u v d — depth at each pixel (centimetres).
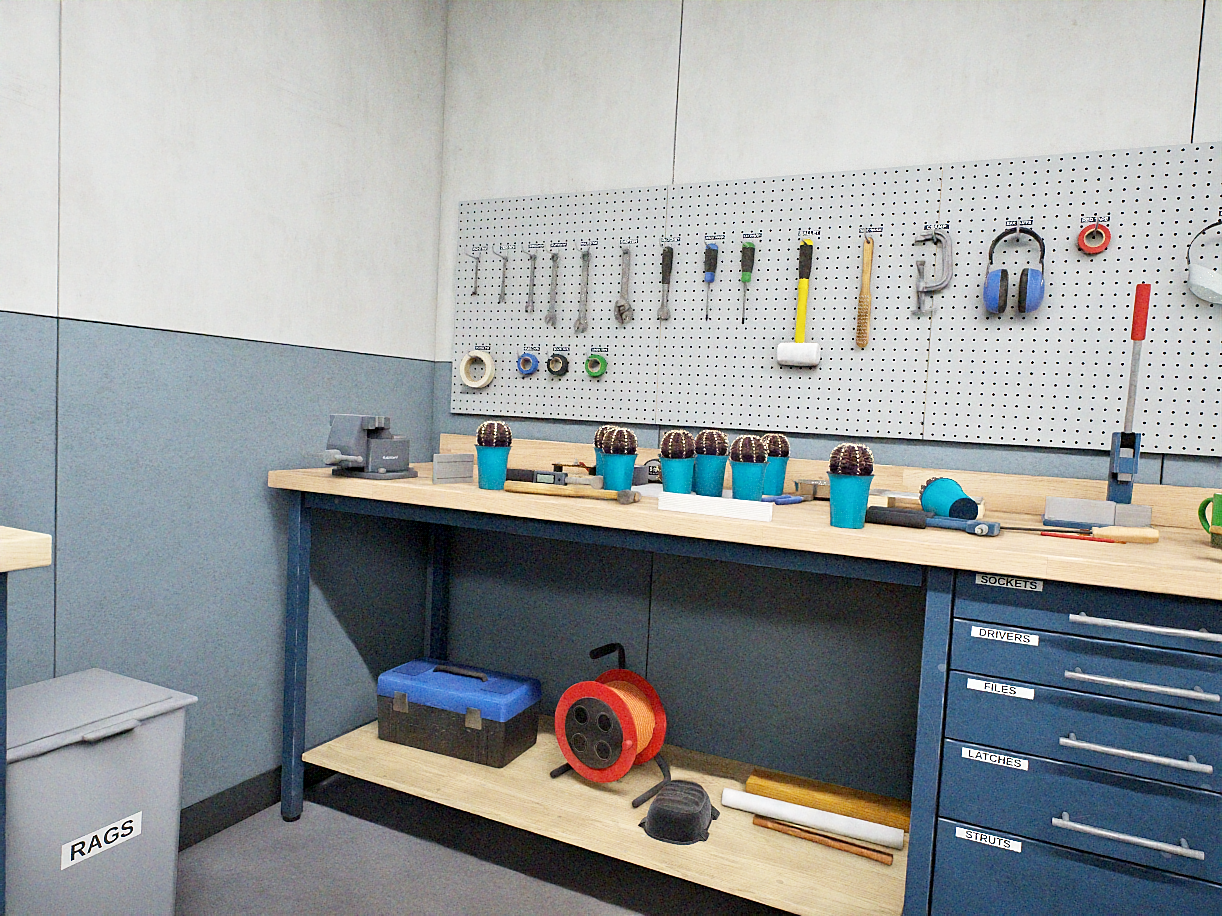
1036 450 194.8
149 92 178.3
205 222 192.5
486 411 259.4
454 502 182.6
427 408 269.3
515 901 184.8
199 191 190.6
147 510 184.8
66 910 139.9
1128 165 182.9
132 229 177.1
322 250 224.8
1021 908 139.6
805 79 215.4
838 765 217.4
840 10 211.0
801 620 220.5
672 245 230.5
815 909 156.9
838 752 217.3
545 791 199.5
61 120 162.8
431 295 267.0
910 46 204.0
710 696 232.4
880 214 206.1
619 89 238.6
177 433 190.0
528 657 258.4
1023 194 192.1
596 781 198.7
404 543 263.9
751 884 164.3
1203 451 178.6
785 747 223.5
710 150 227.3
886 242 205.7
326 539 233.7
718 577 230.3
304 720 215.0
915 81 203.8
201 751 201.9
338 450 194.6
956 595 142.5
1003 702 139.8
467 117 261.8
